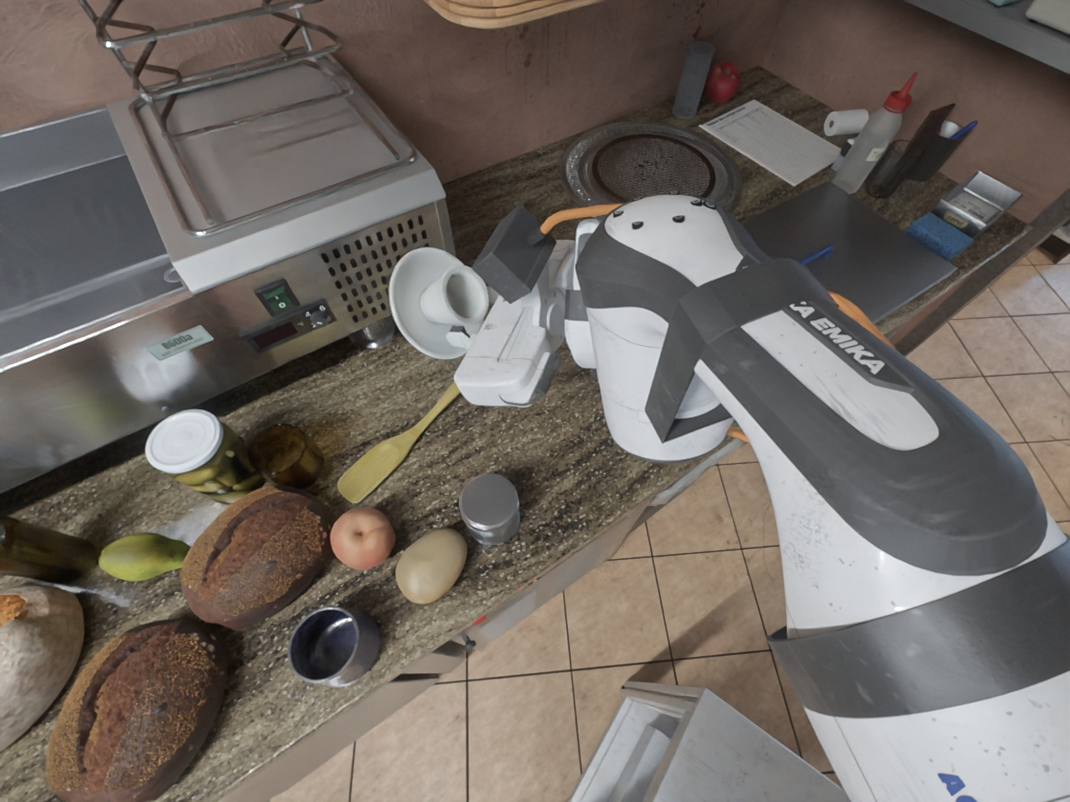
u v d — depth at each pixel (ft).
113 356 1.687
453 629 1.972
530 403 1.327
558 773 4.064
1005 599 0.427
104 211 2.281
